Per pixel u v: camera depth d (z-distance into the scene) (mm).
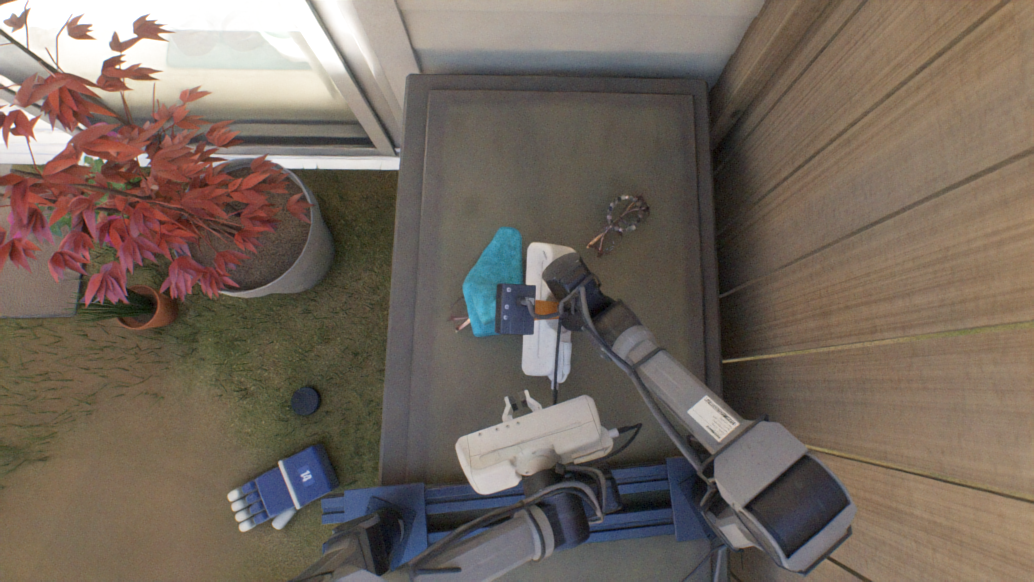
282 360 1552
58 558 1453
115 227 895
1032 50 428
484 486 723
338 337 1564
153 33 869
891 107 655
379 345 1559
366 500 869
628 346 636
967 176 538
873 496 675
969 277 533
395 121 1494
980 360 519
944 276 565
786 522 465
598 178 1020
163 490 1484
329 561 619
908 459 615
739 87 1036
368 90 1336
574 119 1043
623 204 1011
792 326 899
